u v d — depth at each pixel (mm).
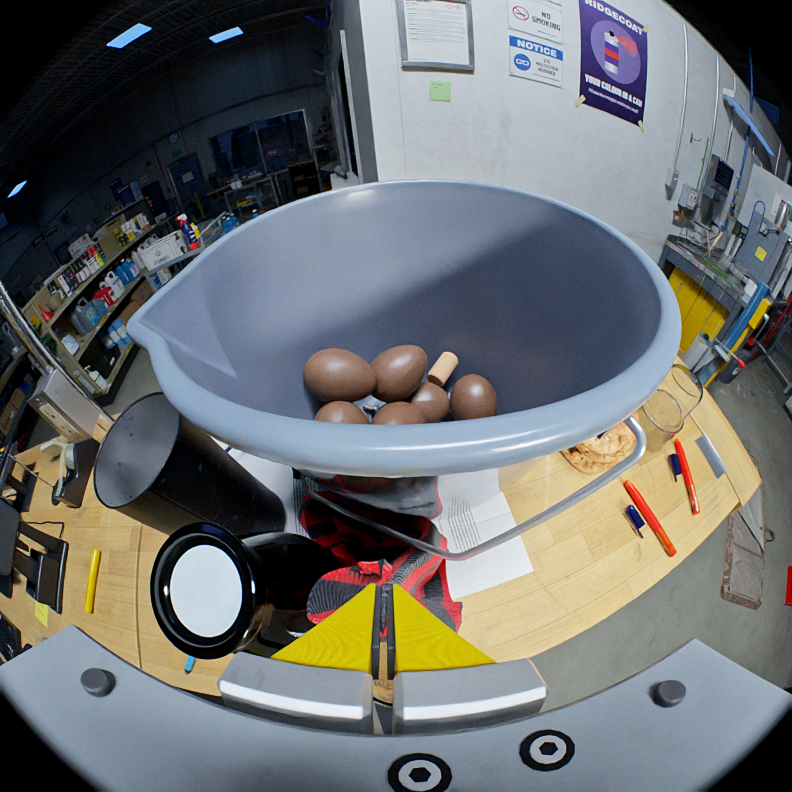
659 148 709
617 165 825
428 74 545
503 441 56
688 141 621
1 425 1140
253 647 101
